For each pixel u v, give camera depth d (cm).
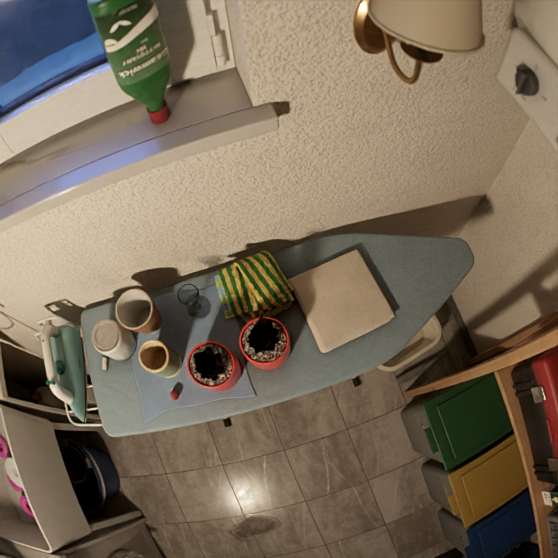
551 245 95.4
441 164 95.9
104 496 113.1
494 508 86.1
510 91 43.0
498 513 84.2
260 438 152.3
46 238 66.5
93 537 80.0
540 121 39.1
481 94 74.1
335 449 148.2
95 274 84.9
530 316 112.9
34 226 62.0
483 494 90.3
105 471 127.8
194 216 79.6
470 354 164.7
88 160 55.9
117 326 82.8
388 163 87.1
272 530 126.6
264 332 77.9
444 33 33.7
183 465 144.6
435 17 32.5
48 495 71.2
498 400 109.3
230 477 142.1
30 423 87.6
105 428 77.6
